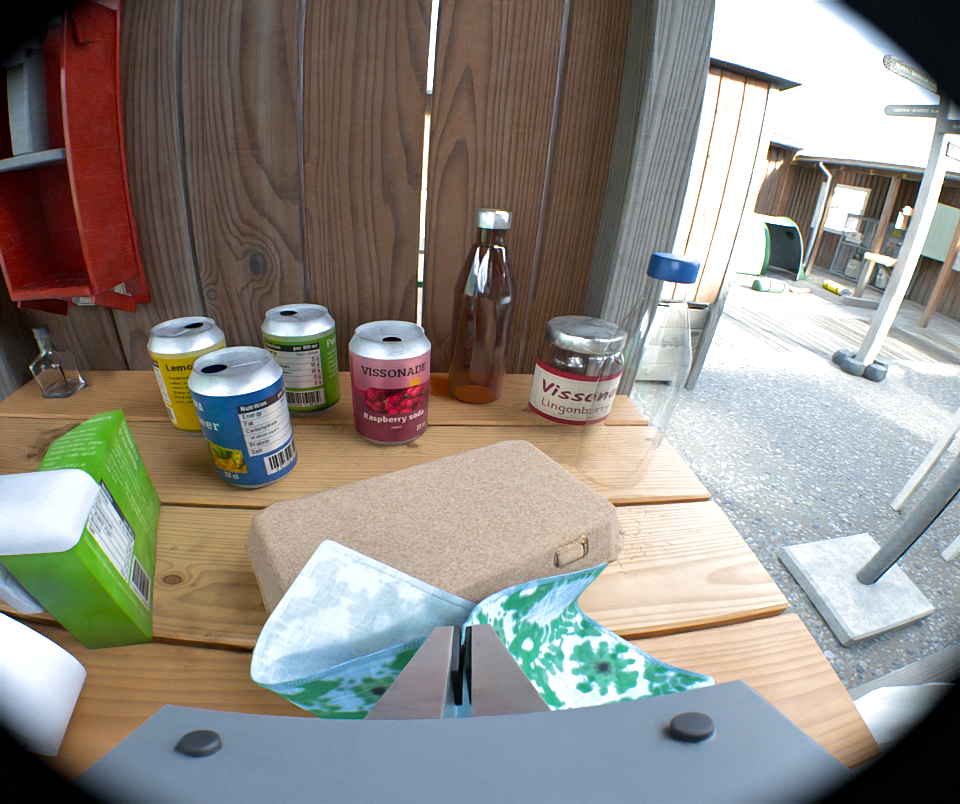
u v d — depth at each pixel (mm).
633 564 294
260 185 416
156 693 185
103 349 501
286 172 411
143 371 515
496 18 339
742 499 1546
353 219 445
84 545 174
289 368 405
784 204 6846
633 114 364
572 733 53
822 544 1246
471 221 456
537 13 337
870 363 2763
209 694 191
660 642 237
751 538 1361
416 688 98
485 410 475
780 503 1524
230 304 486
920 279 6025
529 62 366
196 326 398
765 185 6653
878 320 2608
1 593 158
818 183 8053
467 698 130
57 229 404
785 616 248
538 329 533
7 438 366
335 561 189
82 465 212
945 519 1393
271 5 313
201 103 361
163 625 225
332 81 365
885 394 2497
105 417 257
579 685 210
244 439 310
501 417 464
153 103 353
